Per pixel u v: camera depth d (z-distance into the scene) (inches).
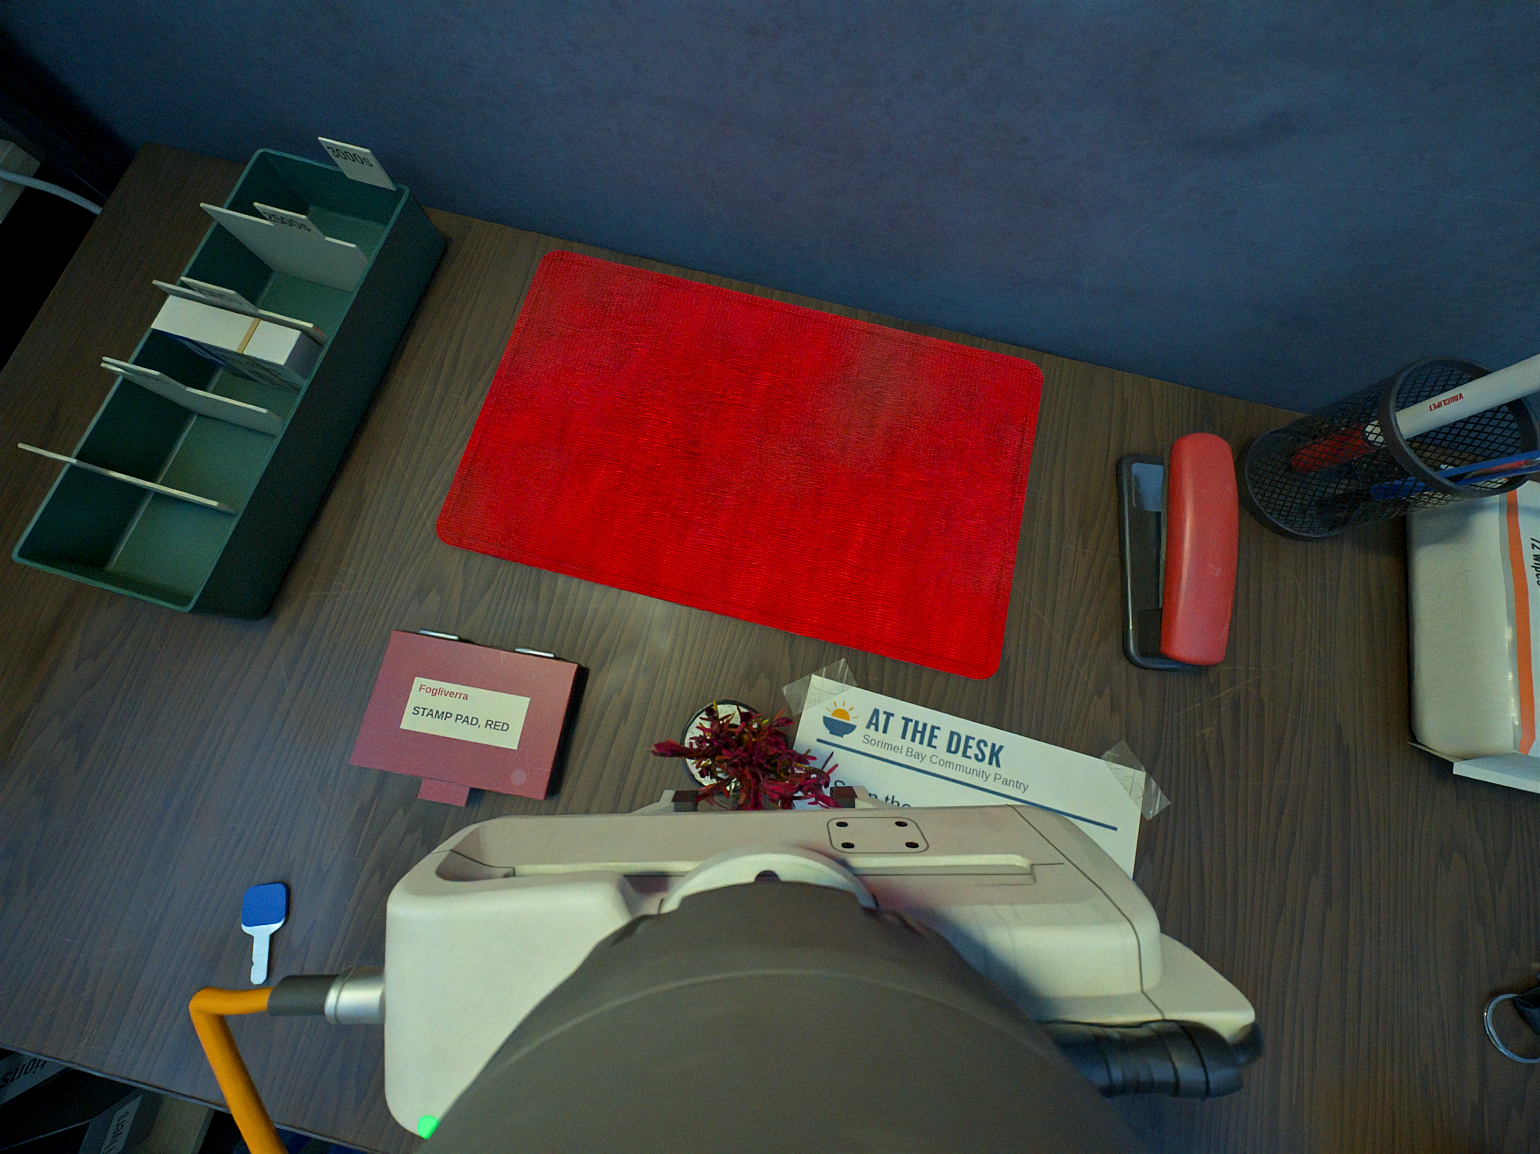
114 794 13.05
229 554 12.61
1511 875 13.44
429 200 17.96
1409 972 12.93
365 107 15.07
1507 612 12.73
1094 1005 4.67
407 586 14.28
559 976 4.84
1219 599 12.71
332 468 14.70
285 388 14.96
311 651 13.87
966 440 15.40
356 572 14.33
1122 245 13.46
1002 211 13.38
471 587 14.32
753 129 12.95
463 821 13.12
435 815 13.13
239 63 14.72
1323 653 14.51
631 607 14.31
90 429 12.95
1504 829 13.67
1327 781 13.81
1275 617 14.68
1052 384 16.01
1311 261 12.68
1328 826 13.58
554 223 17.55
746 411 15.42
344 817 13.07
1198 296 14.30
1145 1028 4.41
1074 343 16.97
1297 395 16.75
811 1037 2.06
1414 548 14.68
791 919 2.98
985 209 13.44
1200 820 13.54
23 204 19.83
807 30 10.76
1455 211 10.99
